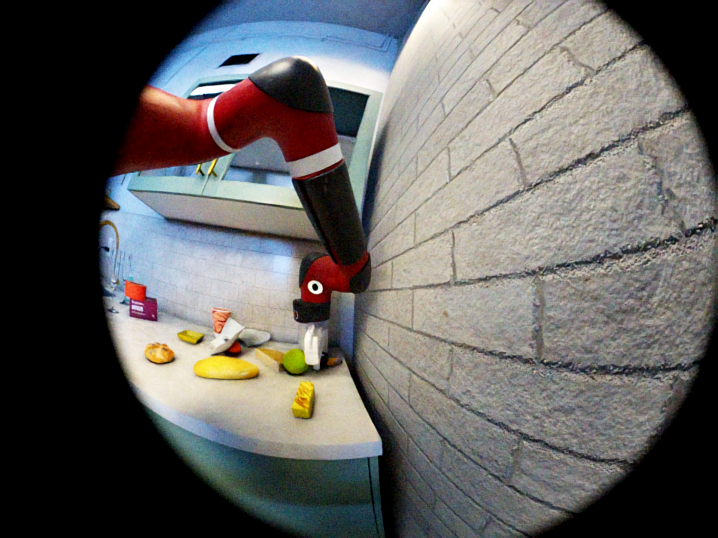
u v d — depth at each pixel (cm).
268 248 69.7
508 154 16.1
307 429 18.9
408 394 27.0
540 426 8.4
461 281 20.7
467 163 22.1
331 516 10.5
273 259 69.9
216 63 55.9
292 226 62.5
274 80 13.6
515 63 13.9
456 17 27.6
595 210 8.7
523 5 9.4
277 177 75.7
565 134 10.4
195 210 42.6
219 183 37.8
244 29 66.3
